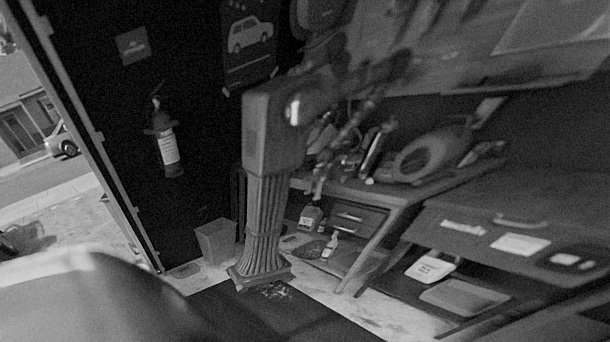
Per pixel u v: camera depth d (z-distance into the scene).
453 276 1.406
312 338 1.593
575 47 0.765
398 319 1.525
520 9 0.799
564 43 0.770
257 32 1.248
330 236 1.967
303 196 2.047
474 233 0.938
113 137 1.406
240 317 1.880
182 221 2.106
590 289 1.056
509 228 0.850
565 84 0.822
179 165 1.569
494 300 1.244
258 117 0.943
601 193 0.782
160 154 1.503
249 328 1.785
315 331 1.622
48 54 1.034
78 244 3.748
